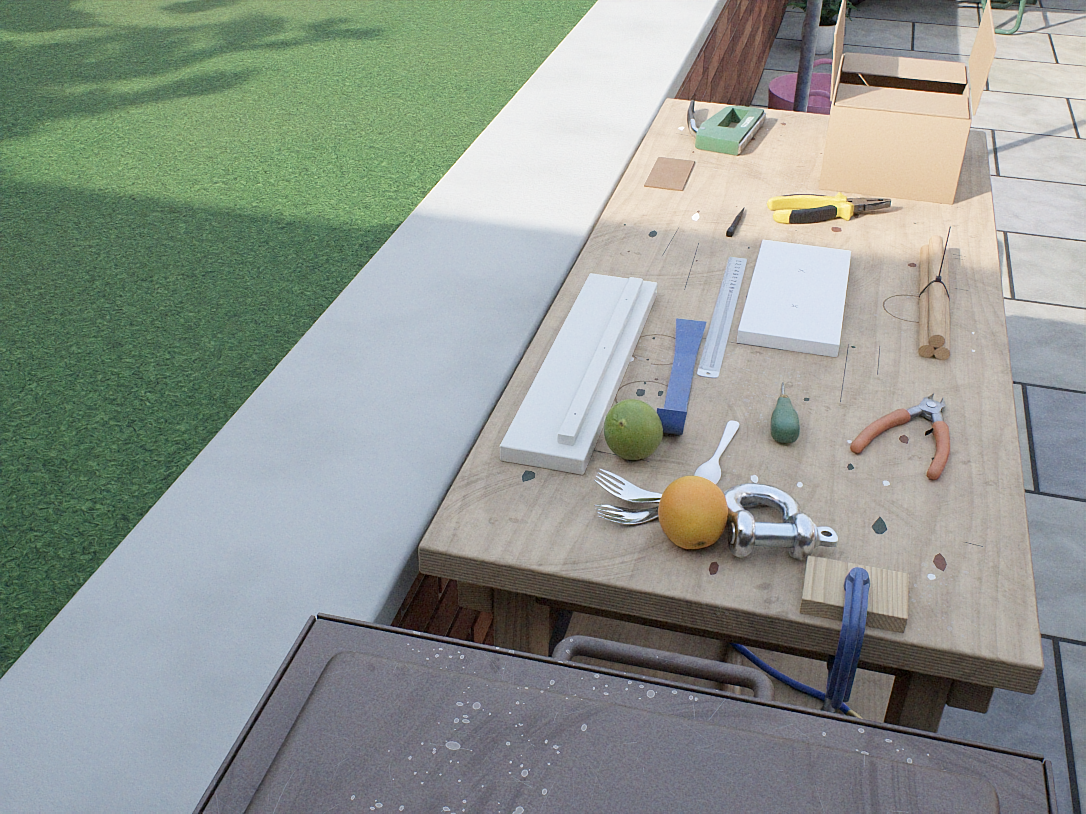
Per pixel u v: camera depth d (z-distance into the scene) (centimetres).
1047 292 337.8
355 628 82.0
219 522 122.3
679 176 184.2
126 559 117.3
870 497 117.9
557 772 68.4
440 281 167.3
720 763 69.1
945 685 110.0
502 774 68.2
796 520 108.1
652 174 184.7
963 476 121.1
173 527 121.5
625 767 68.8
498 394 143.8
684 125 203.6
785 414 125.2
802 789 67.7
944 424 126.2
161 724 100.1
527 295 164.3
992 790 68.3
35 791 94.3
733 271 158.0
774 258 157.7
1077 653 219.5
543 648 130.7
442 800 66.6
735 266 159.3
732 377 136.1
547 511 115.2
